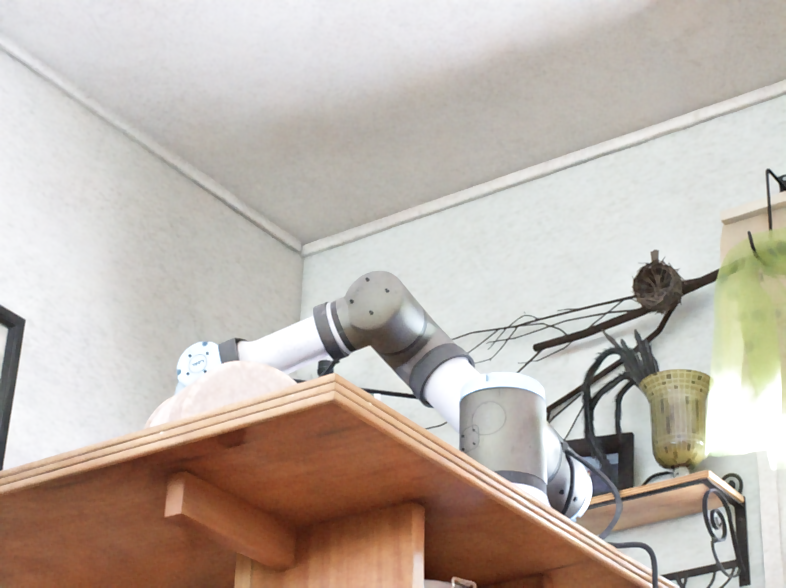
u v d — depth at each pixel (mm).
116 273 3467
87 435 3273
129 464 1412
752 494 3098
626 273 3471
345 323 1939
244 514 1468
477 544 1552
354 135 3636
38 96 3404
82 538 1567
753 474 3114
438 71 3430
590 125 3581
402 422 1354
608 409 3362
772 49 3332
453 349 1981
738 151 3430
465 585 1492
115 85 3495
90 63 3430
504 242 3696
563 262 3579
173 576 1650
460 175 3762
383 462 1394
